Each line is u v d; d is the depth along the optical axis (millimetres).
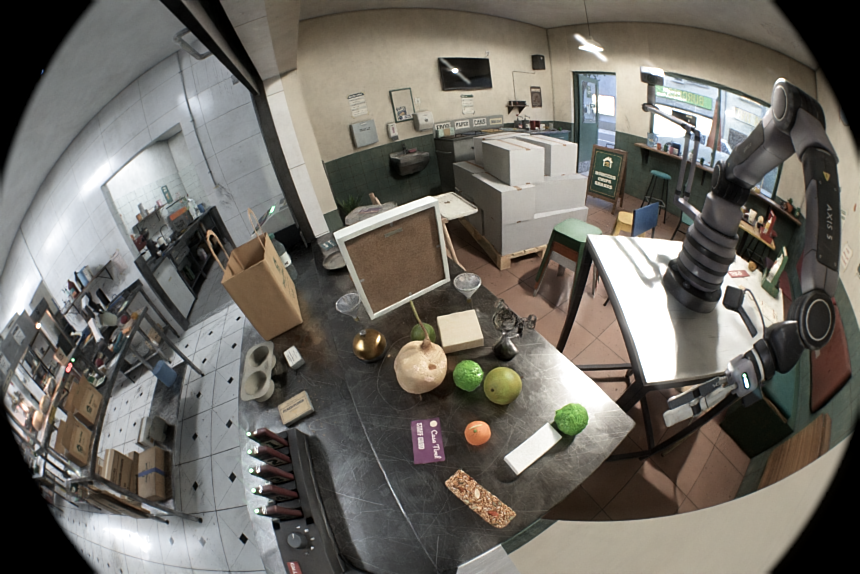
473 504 284
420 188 3550
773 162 109
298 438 405
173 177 3273
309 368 597
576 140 3836
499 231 2078
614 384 1233
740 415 576
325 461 404
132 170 1862
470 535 257
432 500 312
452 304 660
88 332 1093
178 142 3140
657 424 944
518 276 2157
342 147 2730
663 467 743
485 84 2939
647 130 2451
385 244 574
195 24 109
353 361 560
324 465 397
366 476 379
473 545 242
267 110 765
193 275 3010
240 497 899
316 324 724
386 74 2423
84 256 972
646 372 377
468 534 258
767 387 426
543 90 3462
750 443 451
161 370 1236
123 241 1354
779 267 456
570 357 1460
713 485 482
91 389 407
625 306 517
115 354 752
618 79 2351
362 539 279
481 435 360
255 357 616
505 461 347
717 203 322
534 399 426
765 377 87
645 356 404
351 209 2998
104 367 630
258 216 2243
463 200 1712
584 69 2726
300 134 866
